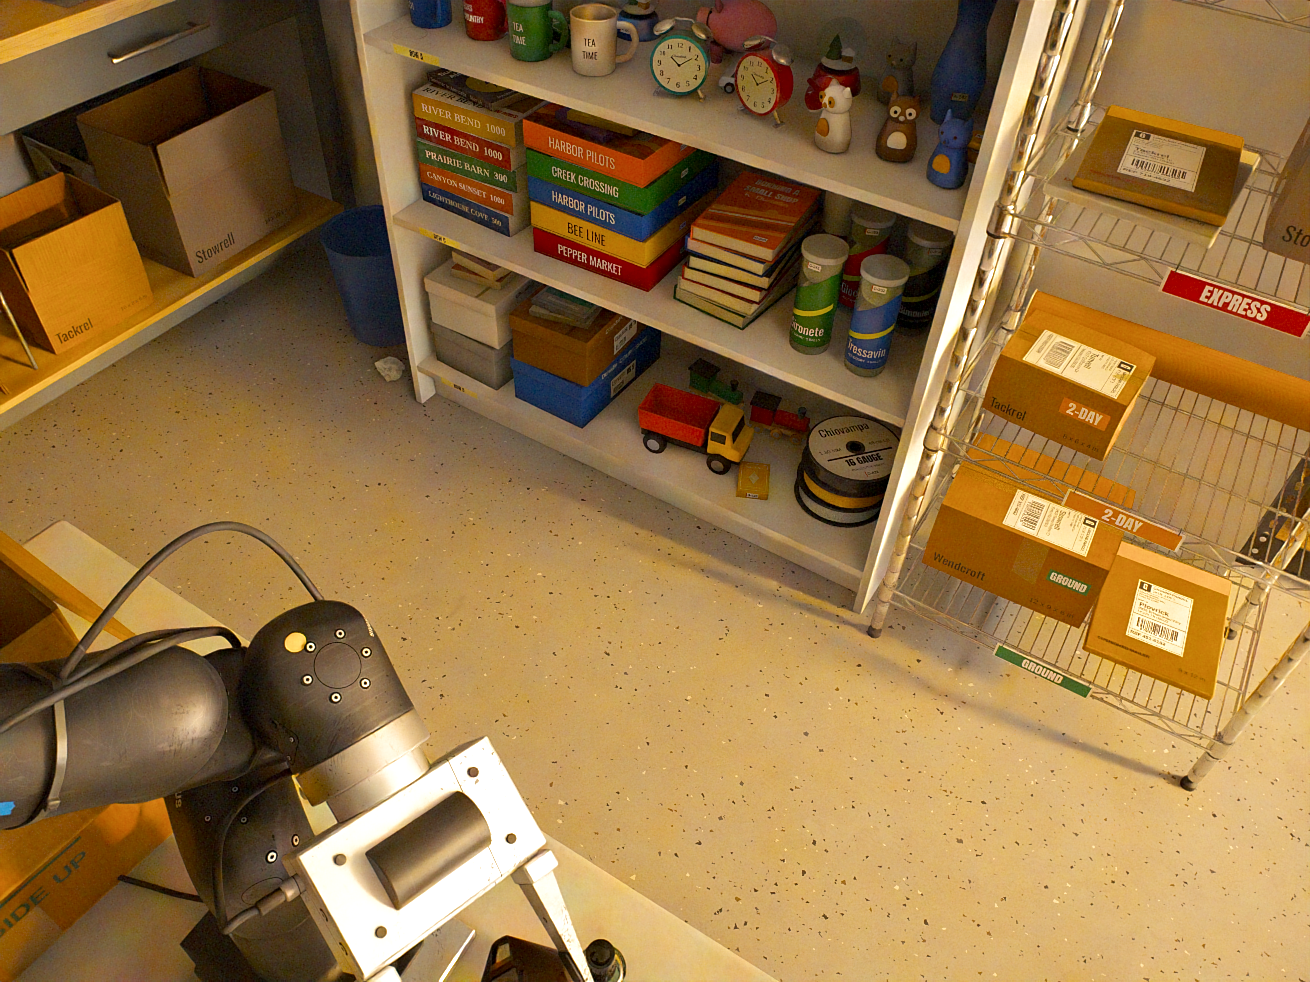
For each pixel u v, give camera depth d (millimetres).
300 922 684
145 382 2510
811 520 2088
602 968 776
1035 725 1895
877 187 1501
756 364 1816
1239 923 1636
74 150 2680
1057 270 1839
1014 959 1586
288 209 2635
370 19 1854
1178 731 1895
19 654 687
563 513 2242
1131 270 1764
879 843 1718
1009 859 1705
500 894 893
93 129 2278
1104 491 1880
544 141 1857
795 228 1831
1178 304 1754
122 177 2345
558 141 1838
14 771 471
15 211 2214
